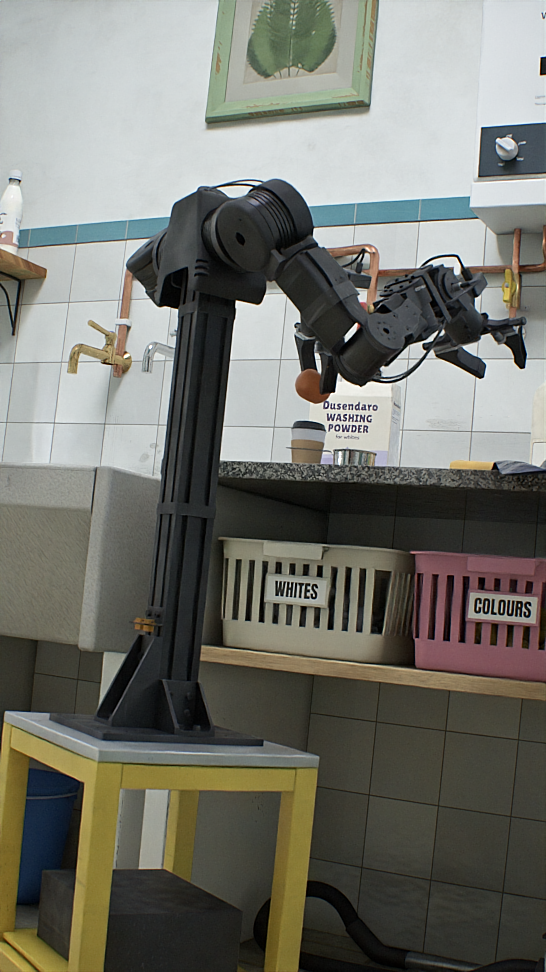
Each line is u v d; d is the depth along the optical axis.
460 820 2.402
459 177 2.591
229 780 1.573
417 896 2.420
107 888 1.483
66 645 2.894
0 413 3.080
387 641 2.054
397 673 1.955
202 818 2.209
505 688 1.870
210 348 1.752
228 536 2.253
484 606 1.935
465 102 2.606
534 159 2.326
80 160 3.081
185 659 1.716
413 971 2.264
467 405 2.510
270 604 2.119
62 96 3.140
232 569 2.159
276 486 2.154
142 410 2.880
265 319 2.758
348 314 1.595
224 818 2.280
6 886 1.755
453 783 2.419
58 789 2.498
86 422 2.951
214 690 2.230
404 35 2.696
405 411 2.572
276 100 2.810
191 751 1.557
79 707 2.855
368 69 2.705
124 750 1.503
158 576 1.738
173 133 2.956
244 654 2.086
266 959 1.621
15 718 1.756
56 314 3.038
